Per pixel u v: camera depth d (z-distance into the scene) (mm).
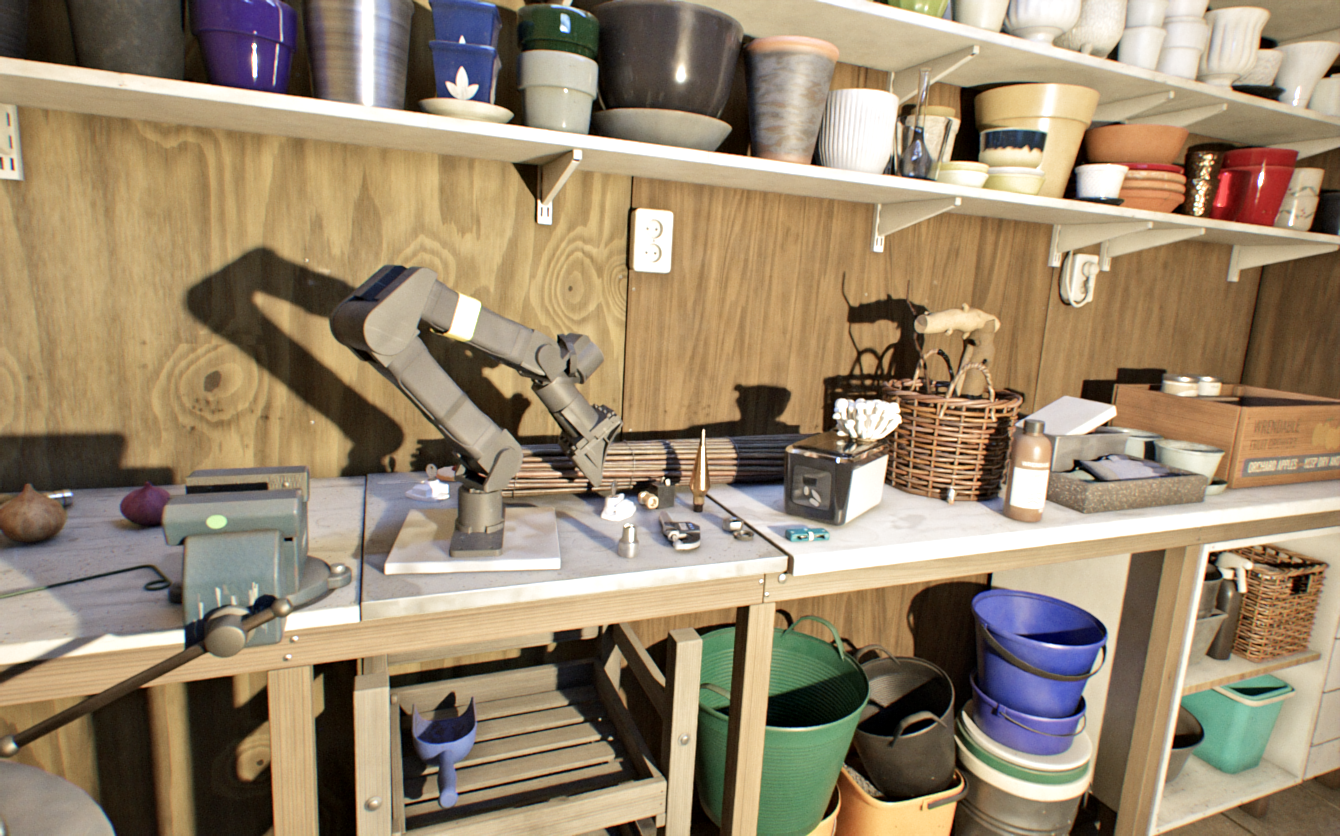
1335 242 1985
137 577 928
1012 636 1585
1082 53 1565
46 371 1194
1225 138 2131
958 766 1739
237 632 686
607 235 1510
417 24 1308
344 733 1490
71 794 543
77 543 1019
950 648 2121
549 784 1190
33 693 781
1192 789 1818
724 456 1417
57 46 1126
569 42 1121
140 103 1026
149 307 1232
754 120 1320
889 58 1575
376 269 1355
